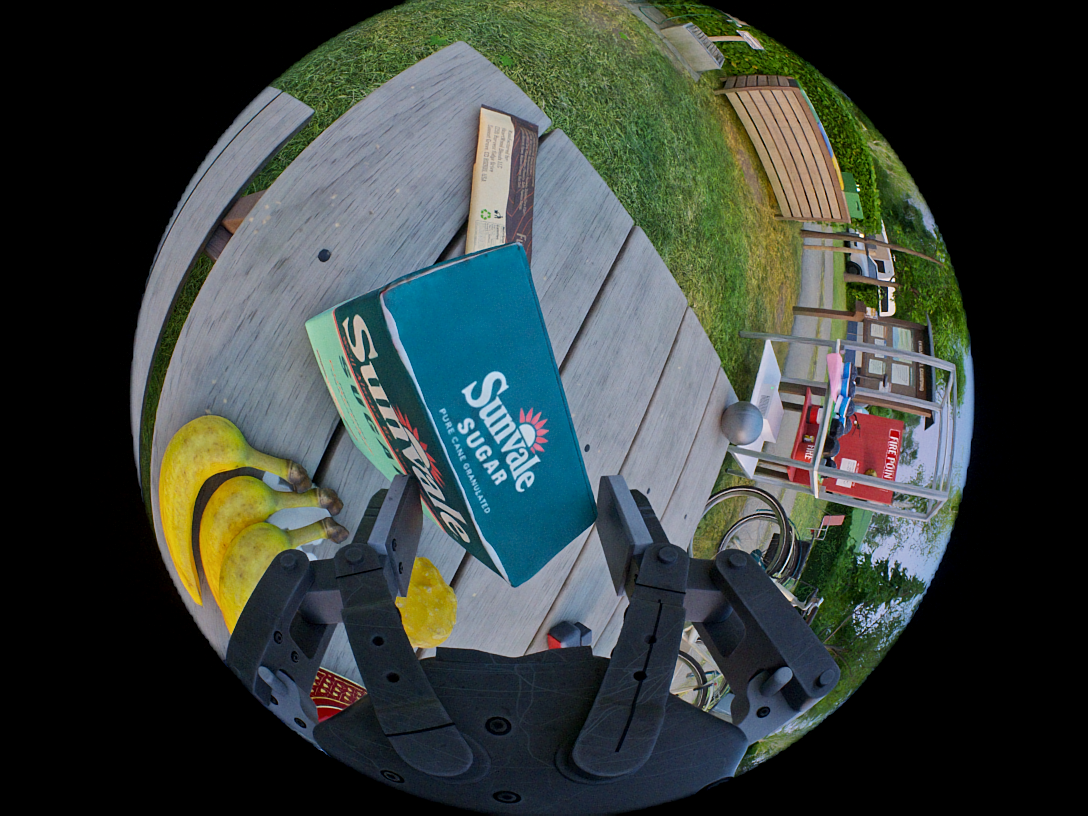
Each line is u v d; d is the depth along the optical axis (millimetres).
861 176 2171
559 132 301
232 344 165
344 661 226
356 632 55
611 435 406
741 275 2381
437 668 57
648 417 450
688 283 1844
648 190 1548
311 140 652
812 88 1565
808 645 54
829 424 1776
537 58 1040
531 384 98
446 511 116
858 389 2095
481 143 241
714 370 559
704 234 1938
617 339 391
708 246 1981
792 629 60
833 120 1793
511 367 93
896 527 11046
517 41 952
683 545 588
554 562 378
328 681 197
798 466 1755
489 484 93
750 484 3107
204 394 153
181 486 119
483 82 238
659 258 425
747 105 1977
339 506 210
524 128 264
